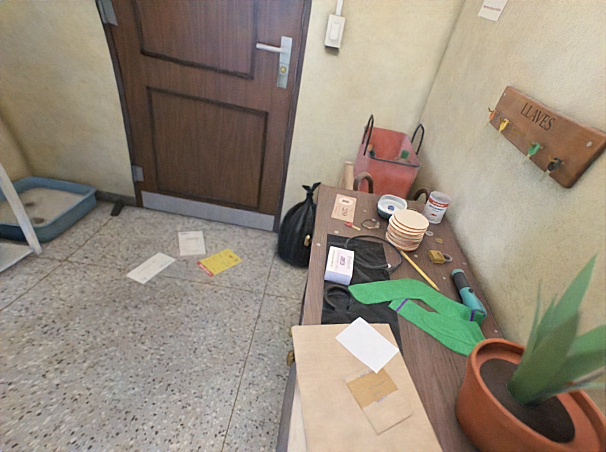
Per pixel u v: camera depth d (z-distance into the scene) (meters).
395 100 1.756
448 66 1.522
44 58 1.800
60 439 1.223
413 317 0.792
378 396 0.615
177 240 2.059
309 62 1.687
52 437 1.227
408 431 0.582
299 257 1.989
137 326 1.558
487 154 1.033
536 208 0.780
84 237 1.951
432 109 1.613
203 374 1.432
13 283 1.658
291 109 1.817
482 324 0.818
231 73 1.737
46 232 1.852
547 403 0.563
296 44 1.649
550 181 0.758
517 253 0.811
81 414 1.273
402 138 1.775
